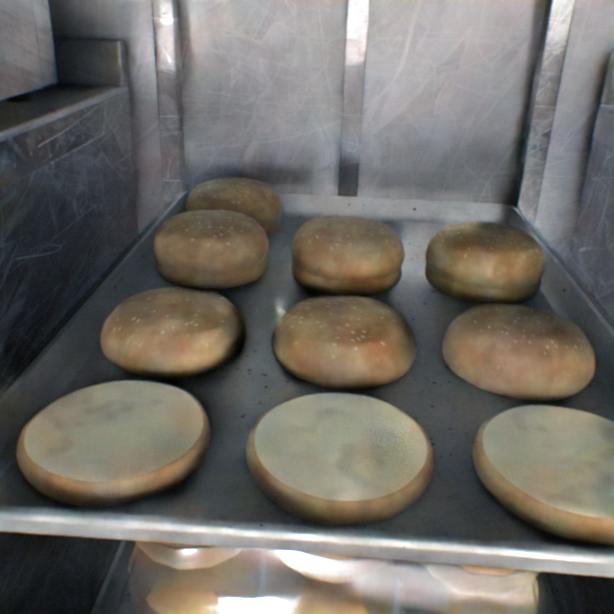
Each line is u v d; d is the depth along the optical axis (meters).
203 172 0.871
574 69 0.789
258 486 0.348
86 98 0.689
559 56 0.734
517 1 0.764
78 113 0.657
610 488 0.337
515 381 0.435
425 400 0.443
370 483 0.335
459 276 0.569
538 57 0.750
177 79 0.775
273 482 0.335
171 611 0.479
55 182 0.615
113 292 0.555
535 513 0.326
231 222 0.598
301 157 0.854
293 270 0.603
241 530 0.301
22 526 0.319
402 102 0.817
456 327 0.478
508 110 0.813
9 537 0.566
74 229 0.665
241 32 0.798
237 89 0.825
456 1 0.768
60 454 0.349
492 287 0.564
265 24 0.792
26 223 0.563
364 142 0.840
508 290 0.566
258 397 0.441
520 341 0.447
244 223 0.603
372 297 0.593
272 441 0.363
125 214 0.819
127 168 0.817
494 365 0.441
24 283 0.565
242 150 0.855
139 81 0.829
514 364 0.437
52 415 0.380
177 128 0.795
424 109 0.819
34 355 0.444
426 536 0.299
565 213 0.860
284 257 0.678
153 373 0.448
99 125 0.714
